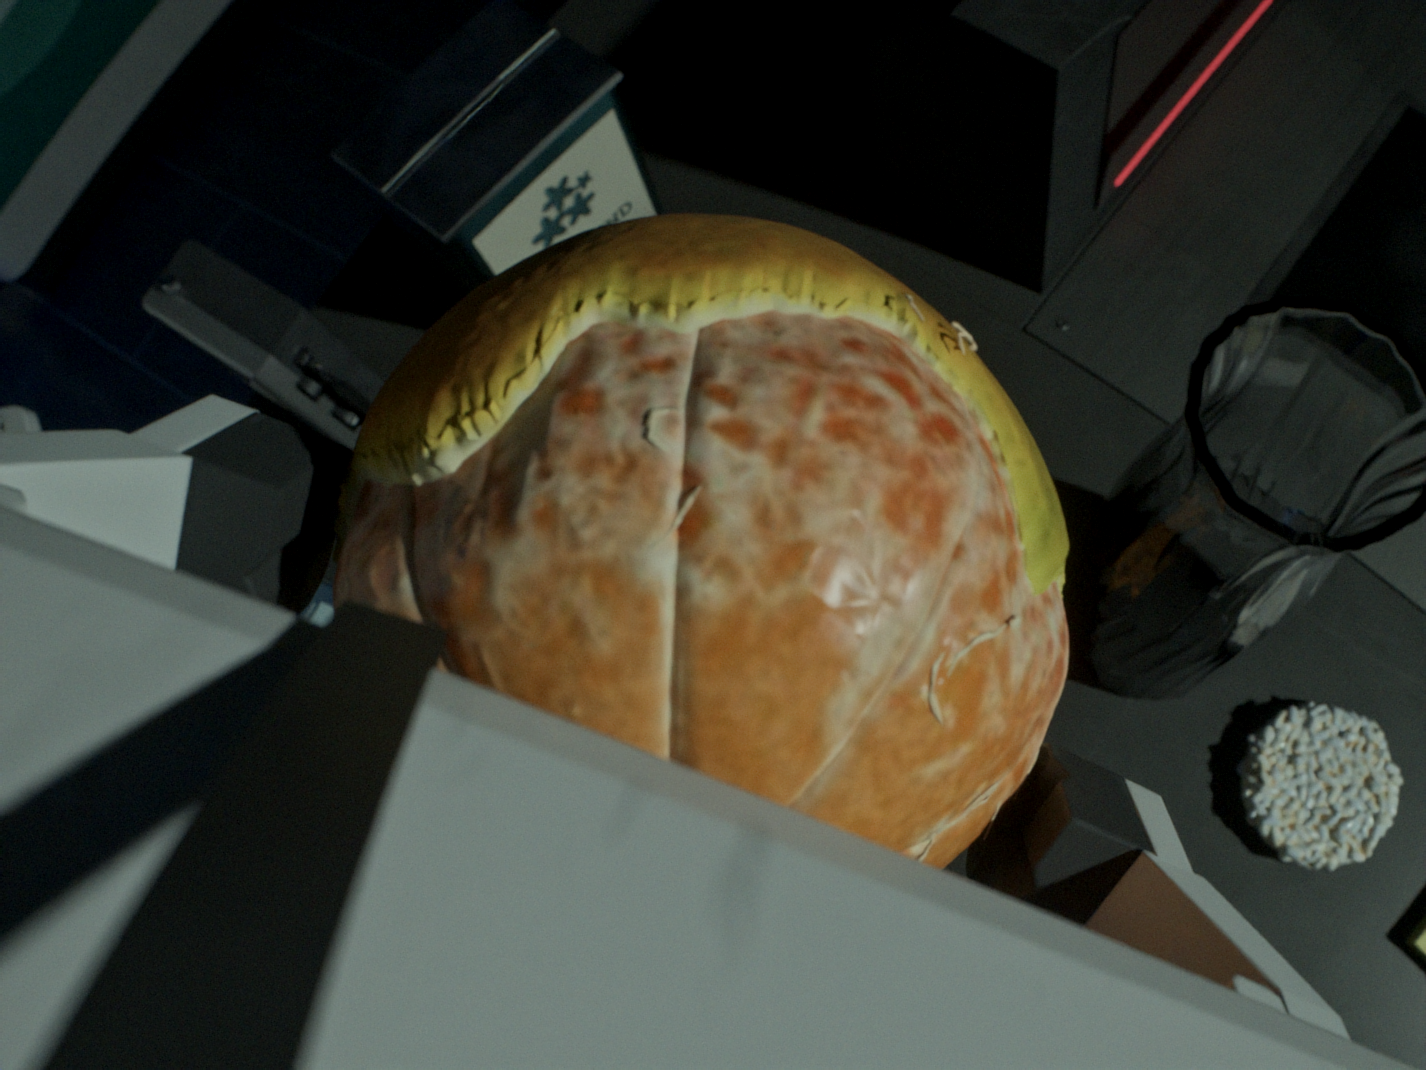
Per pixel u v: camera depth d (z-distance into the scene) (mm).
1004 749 94
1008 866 110
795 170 435
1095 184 393
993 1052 53
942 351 83
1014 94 316
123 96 1228
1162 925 100
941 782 89
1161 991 64
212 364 1379
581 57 330
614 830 51
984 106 331
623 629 74
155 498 75
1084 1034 57
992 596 84
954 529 80
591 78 330
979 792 96
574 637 74
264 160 1360
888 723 82
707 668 76
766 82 434
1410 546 431
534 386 74
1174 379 433
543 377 74
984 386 86
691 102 436
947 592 81
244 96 1356
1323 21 418
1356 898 440
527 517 72
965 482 80
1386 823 423
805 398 73
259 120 1357
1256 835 441
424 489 78
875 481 75
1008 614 86
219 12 1258
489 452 75
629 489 71
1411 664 434
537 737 54
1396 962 440
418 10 1336
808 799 84
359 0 1339
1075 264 432
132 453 71
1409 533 431
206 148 1363
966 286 435
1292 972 95
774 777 81
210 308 326
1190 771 441
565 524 72
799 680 77
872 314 80
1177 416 433
